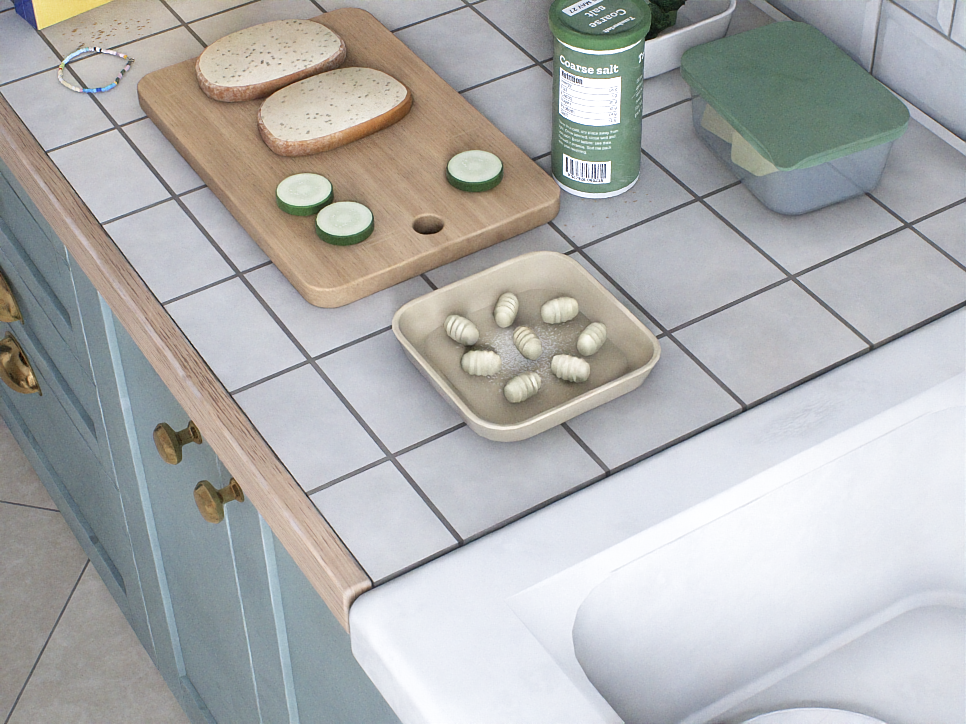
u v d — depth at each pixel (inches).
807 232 52.07
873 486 47.14
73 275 62.73
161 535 67.99
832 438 45.76
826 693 48.90
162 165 55.03
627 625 44.47
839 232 52.04
